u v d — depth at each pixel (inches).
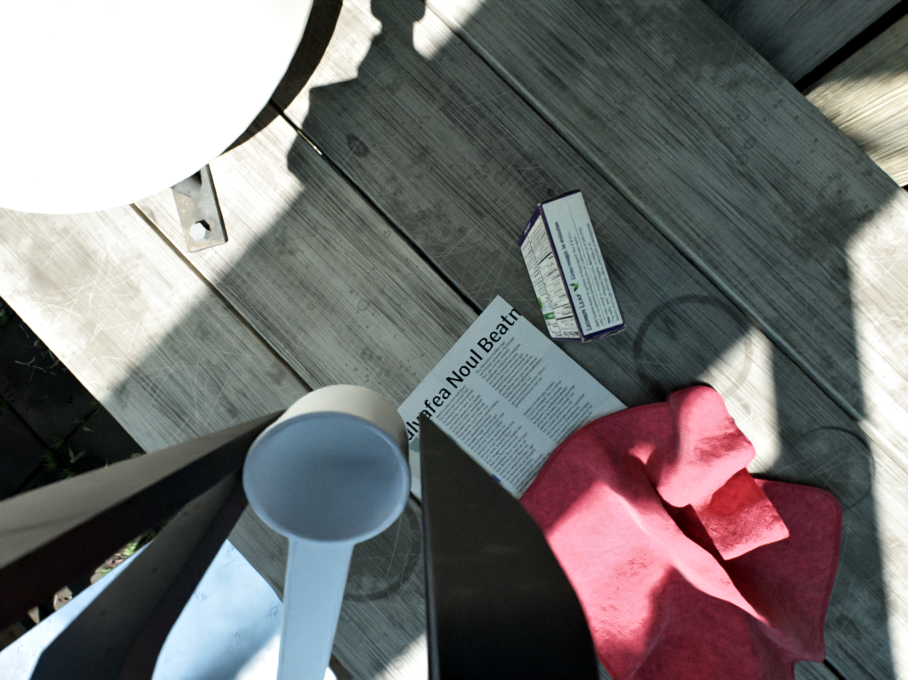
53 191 7.25
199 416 10.88
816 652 9.23
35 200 7.53
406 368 10.44
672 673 9.67
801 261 9.71
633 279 10.01
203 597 14.38
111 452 44.81
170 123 6.87
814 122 9.64
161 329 10.92
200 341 10.85
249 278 10.70
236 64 6.95
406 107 10.35
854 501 9.72
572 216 7.24
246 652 14.29
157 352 10.94
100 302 11.04
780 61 10.70
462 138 10.26
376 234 10.44
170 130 6.99
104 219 10.99
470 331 10.25
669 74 9.87
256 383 10.75
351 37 10.43
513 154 10.17
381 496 4.14
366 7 10.39
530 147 10.14
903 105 9.40
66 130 6.02
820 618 9.64
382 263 10.44
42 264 11.14
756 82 9.72
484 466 10.28
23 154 6.14
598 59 9.98
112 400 11.05
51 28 4.84
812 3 9.27
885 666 9.72
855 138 10.71
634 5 9.90
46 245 11.13
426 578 2.90
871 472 9.68
